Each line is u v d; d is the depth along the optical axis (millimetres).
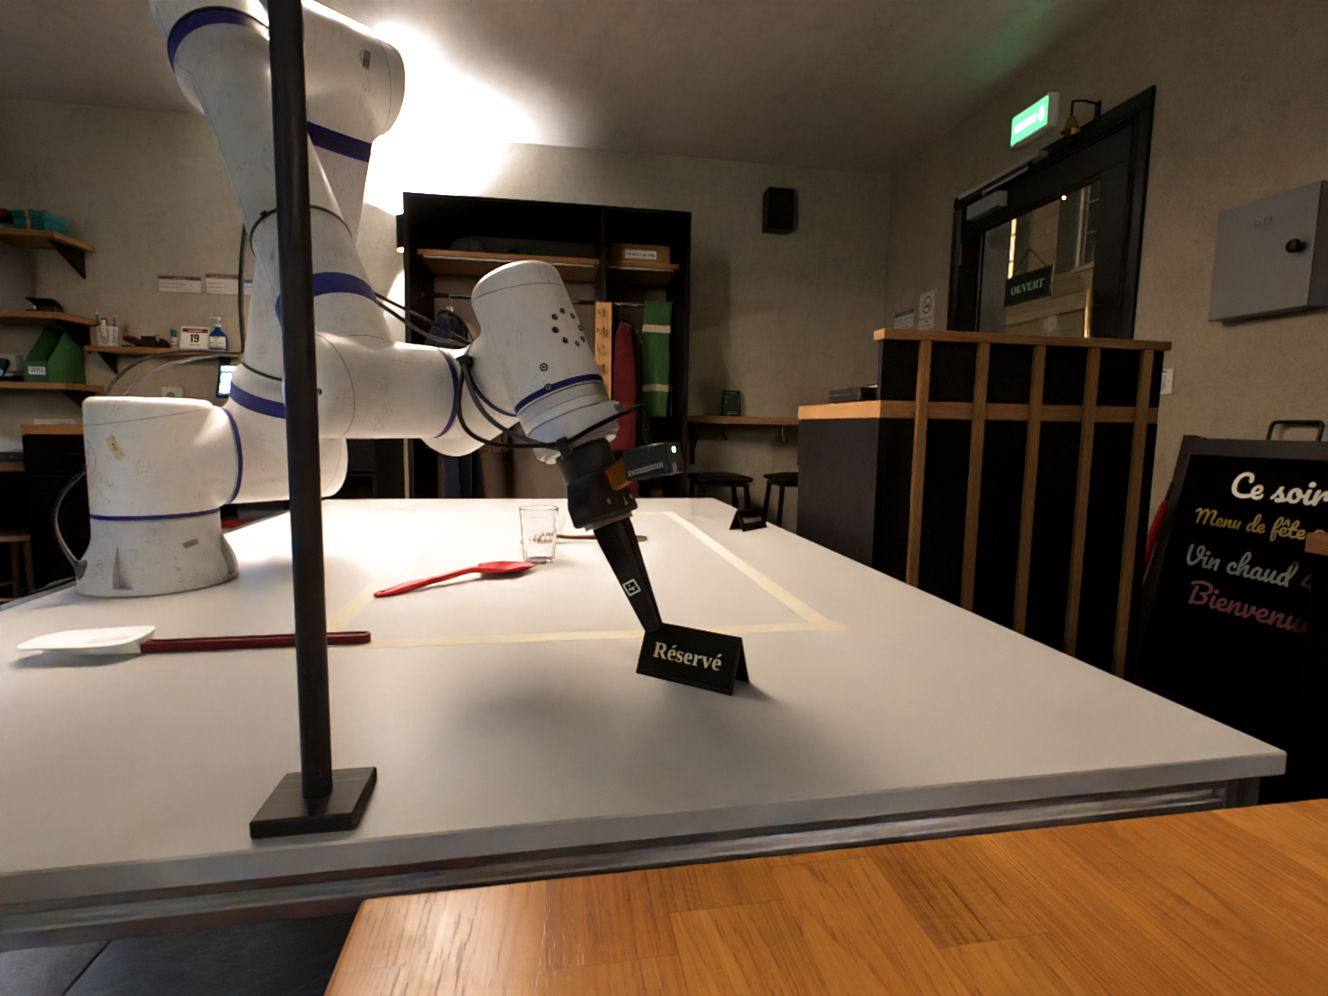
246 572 1110
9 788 456
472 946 305
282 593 980
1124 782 513
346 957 297
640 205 3658
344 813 414
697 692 642
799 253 3834
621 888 345
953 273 3230
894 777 491
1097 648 1474
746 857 469
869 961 300
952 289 3238
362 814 433
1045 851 382
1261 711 1668
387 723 564
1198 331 2005
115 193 3240
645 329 3392
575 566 1202
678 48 2619
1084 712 612
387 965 294
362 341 643
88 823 419
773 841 480
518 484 3699
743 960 300
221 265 3349
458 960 297
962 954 305
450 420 711
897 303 3803
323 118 910
